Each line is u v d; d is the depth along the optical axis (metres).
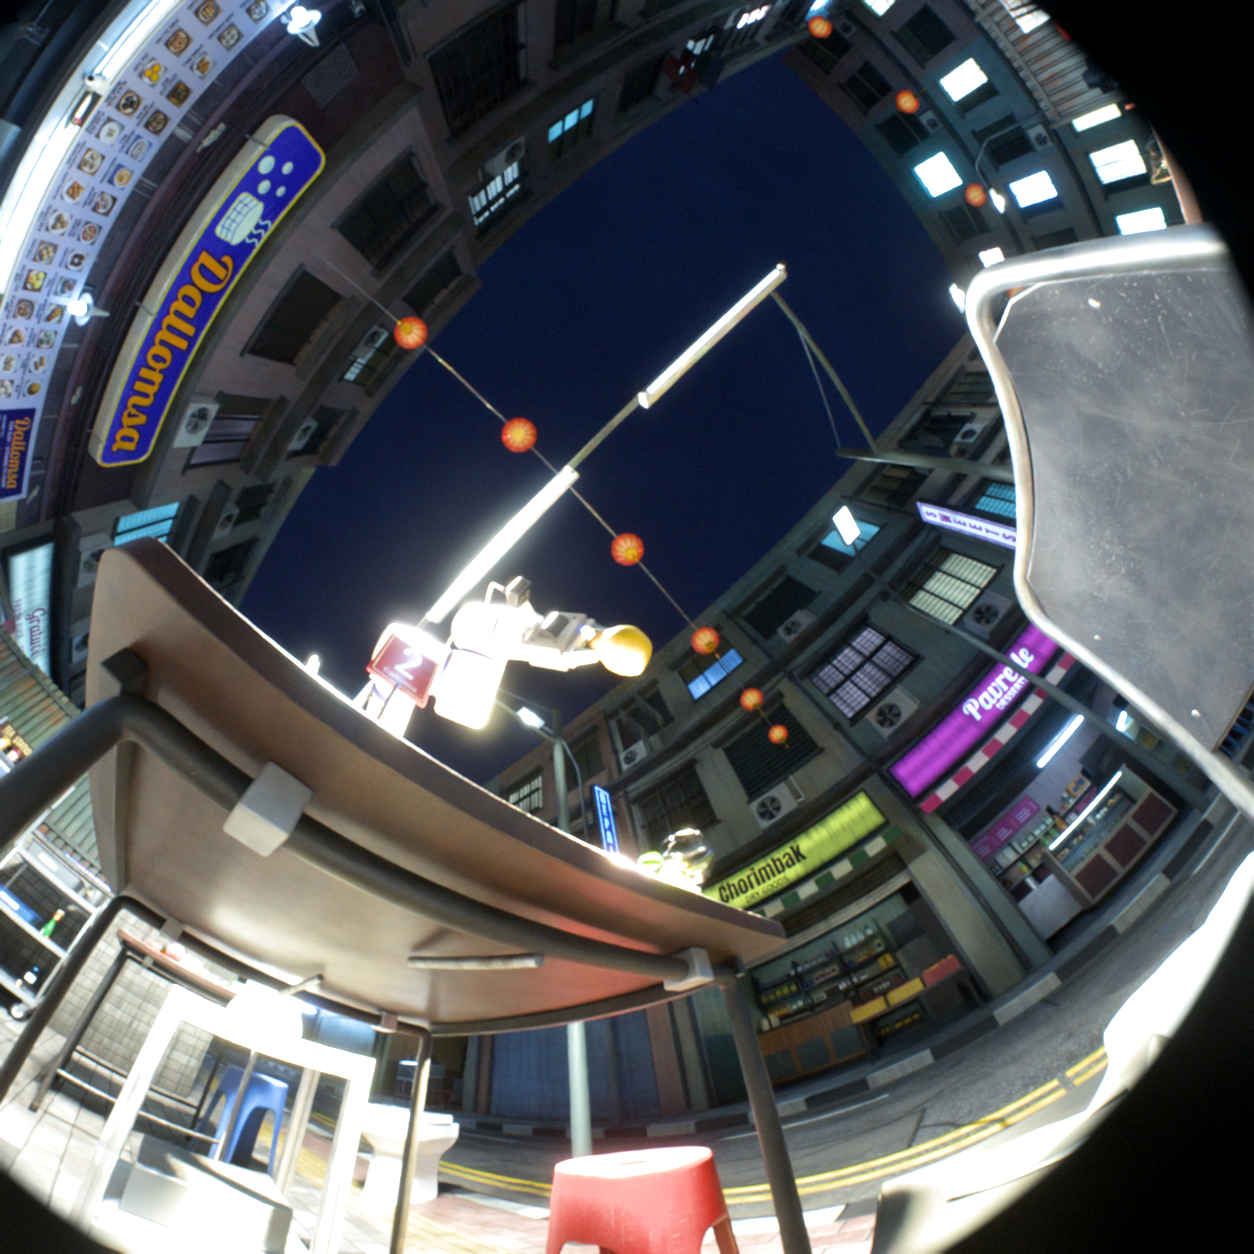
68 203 0.886
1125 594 0.112
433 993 0.372
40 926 0.948
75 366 1.964
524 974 0.314
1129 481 0.088
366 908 0.252
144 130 0.897
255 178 1.948
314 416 7.161
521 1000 0.373
